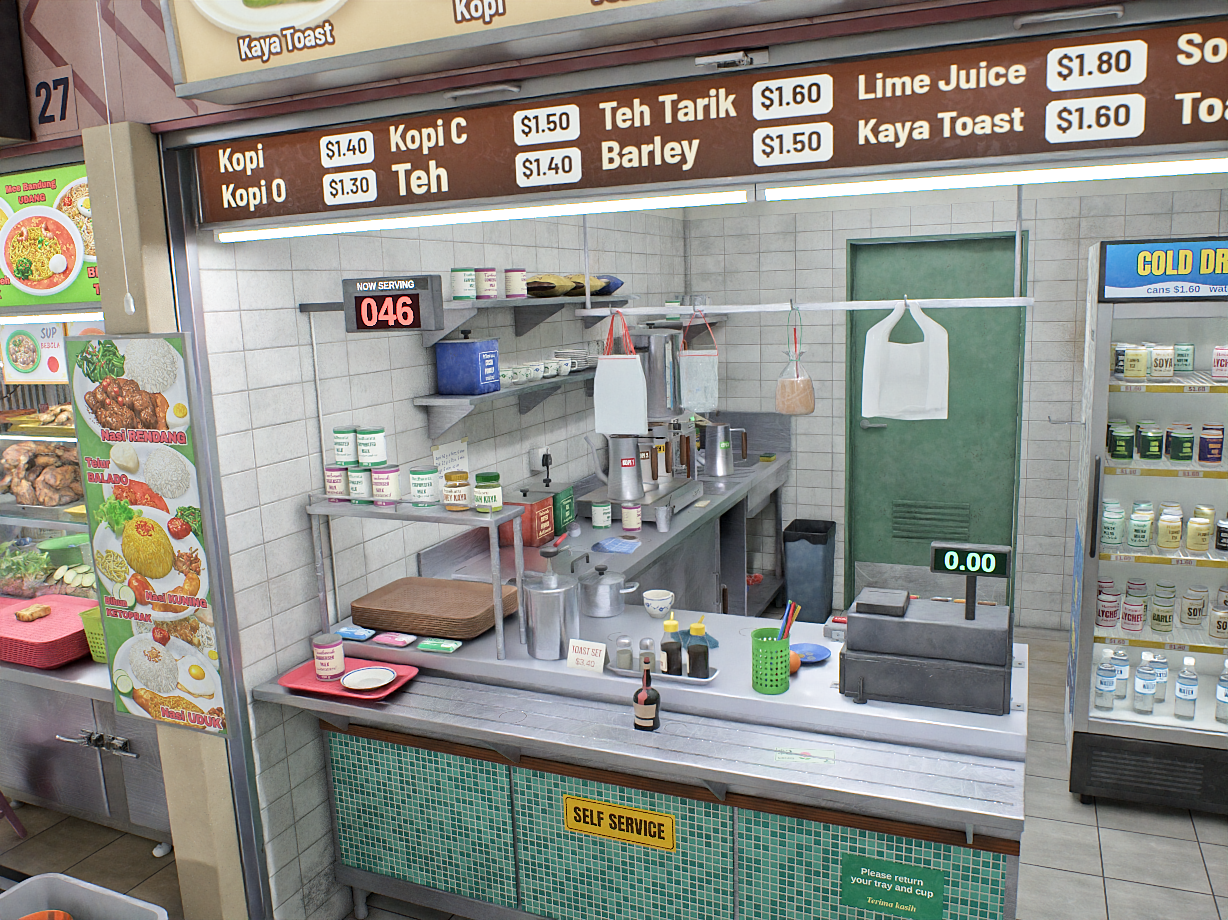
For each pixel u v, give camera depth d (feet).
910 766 6.322
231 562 7.780
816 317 16.931
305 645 8.636
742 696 7.064
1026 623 16.426
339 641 8.086
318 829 8.879
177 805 7.789
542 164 6.036
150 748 9.810
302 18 5.647
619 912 7.863
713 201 5.662
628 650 7.617
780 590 17.912
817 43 5.046
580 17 4.950
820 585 16.706
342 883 9.079
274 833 8.340
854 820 6.876
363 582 9.377
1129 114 4.720
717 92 5.520
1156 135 4.690
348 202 6.669
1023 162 4.917
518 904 8.301
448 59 5.517
